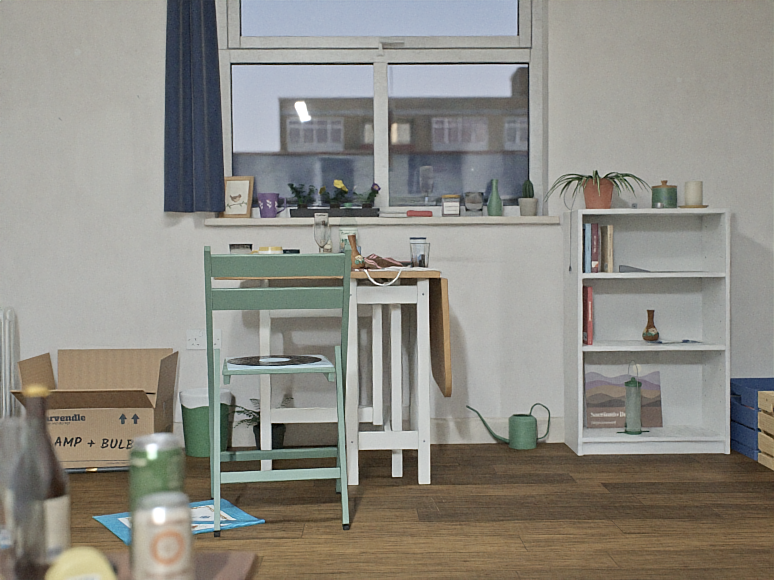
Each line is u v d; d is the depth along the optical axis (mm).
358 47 4170
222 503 3110
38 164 4011
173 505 1085
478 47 4184
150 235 4032
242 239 4042
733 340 4109
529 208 4074
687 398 4091
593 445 3842
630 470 3552
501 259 4073
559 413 4099
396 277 3263
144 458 1164
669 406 4090
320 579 2383
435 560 2523
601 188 3815
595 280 4066
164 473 1168
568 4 4047
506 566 2472
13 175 4010
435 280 3567
